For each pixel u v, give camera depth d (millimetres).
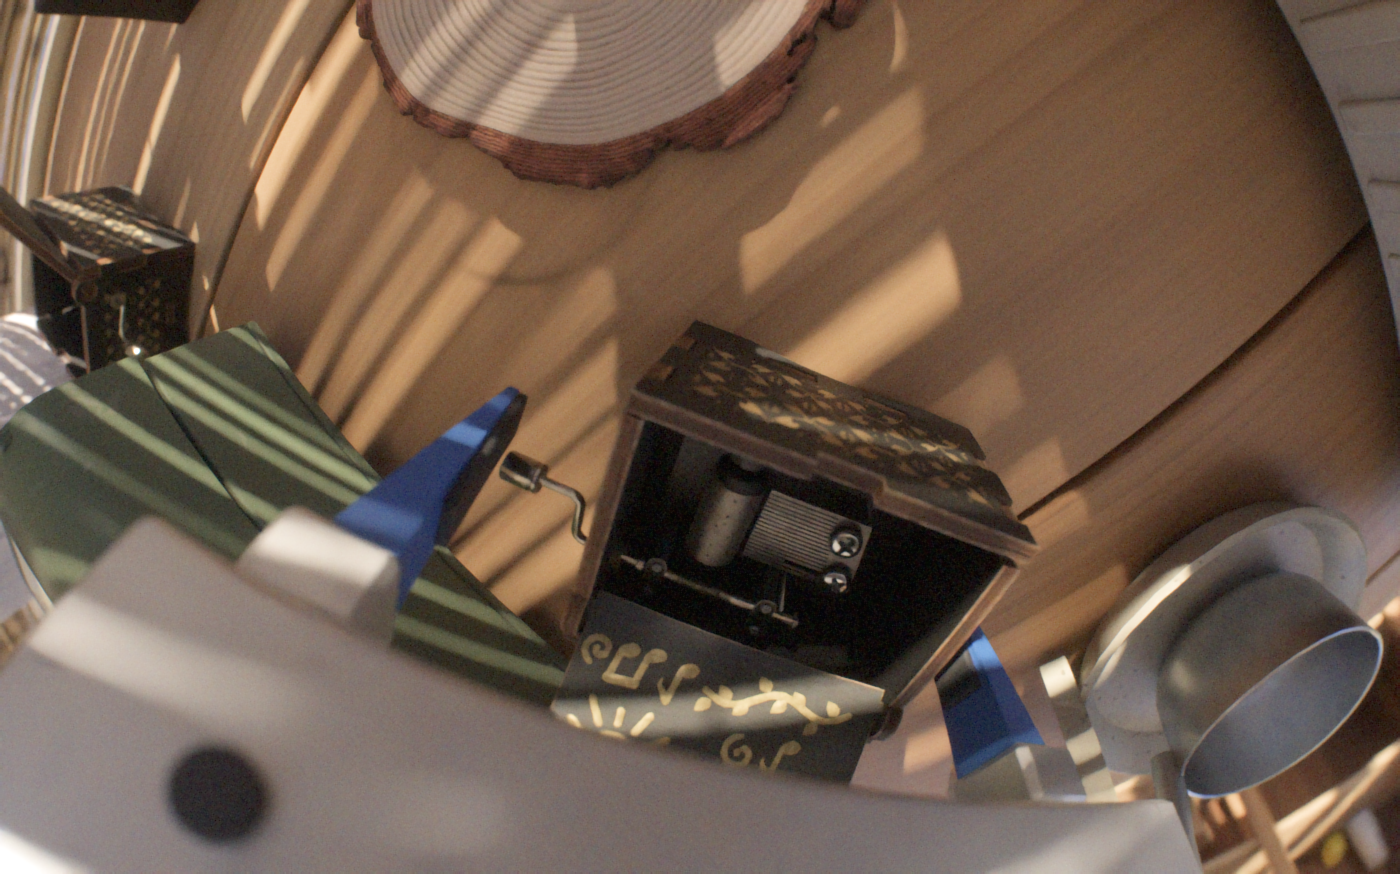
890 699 87
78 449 70
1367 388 76
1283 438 88
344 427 148
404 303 127
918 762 152
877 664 99
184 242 133
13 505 59
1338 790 445
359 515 56
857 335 107
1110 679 118
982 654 85
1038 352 99
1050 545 114
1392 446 76
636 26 86
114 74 120
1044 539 114
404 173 114
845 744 86
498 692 122
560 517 141
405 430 142
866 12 83
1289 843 513
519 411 90
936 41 82
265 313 140
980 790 67
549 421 130
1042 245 91
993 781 66
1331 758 648
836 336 108
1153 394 95
